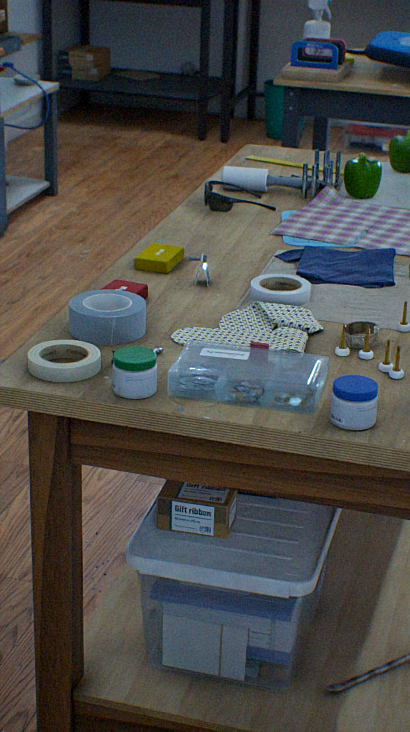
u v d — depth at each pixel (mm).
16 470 3620
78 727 2387
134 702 2337
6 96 5536
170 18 7388
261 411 2013
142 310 2249
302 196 3038
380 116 4513
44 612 2294
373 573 2739
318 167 3141
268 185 3068
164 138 6978
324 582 2703
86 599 3064
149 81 7229
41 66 7131
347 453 1941
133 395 2035
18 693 2744
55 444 2156
